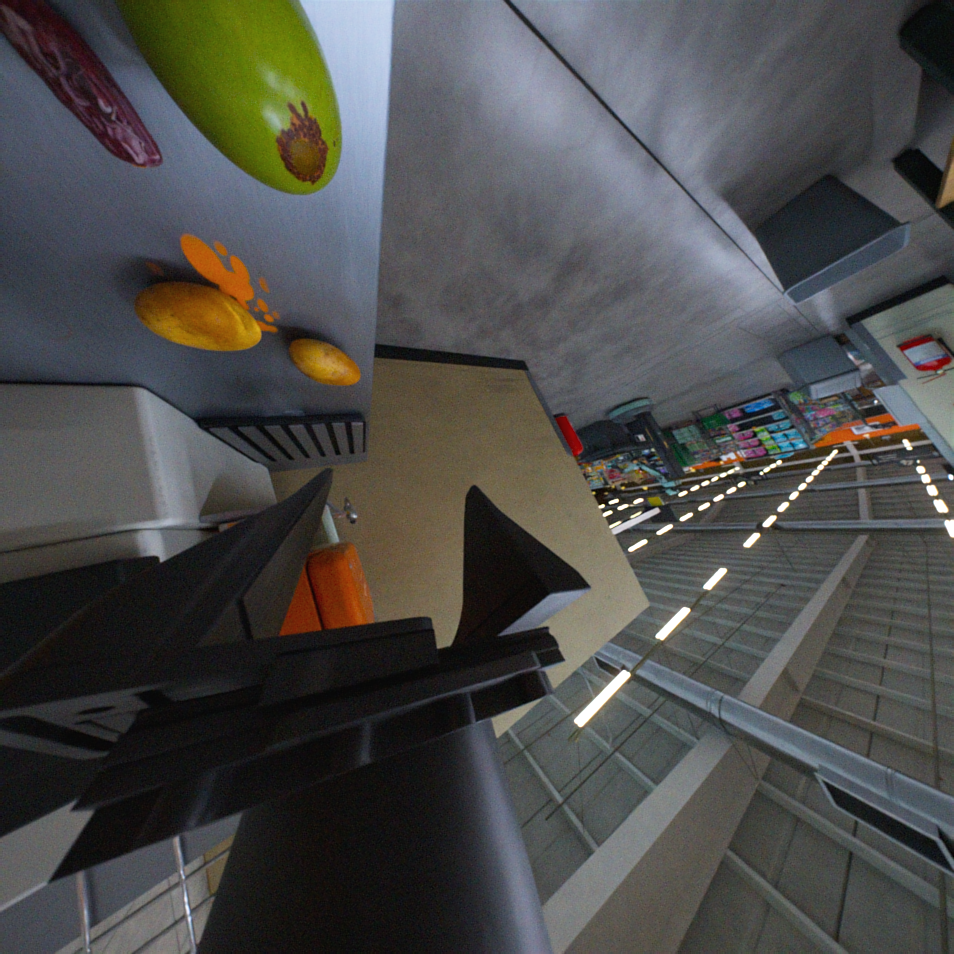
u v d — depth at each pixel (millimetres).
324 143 124
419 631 52
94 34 112
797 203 943
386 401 1075
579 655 1057
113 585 216
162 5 87
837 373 2646
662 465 8529
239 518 371
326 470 98
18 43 103
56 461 260
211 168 158
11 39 102
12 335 224
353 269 240
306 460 749
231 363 316
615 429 4193
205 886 500
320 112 116
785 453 5818
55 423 269
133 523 269
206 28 90
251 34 93
